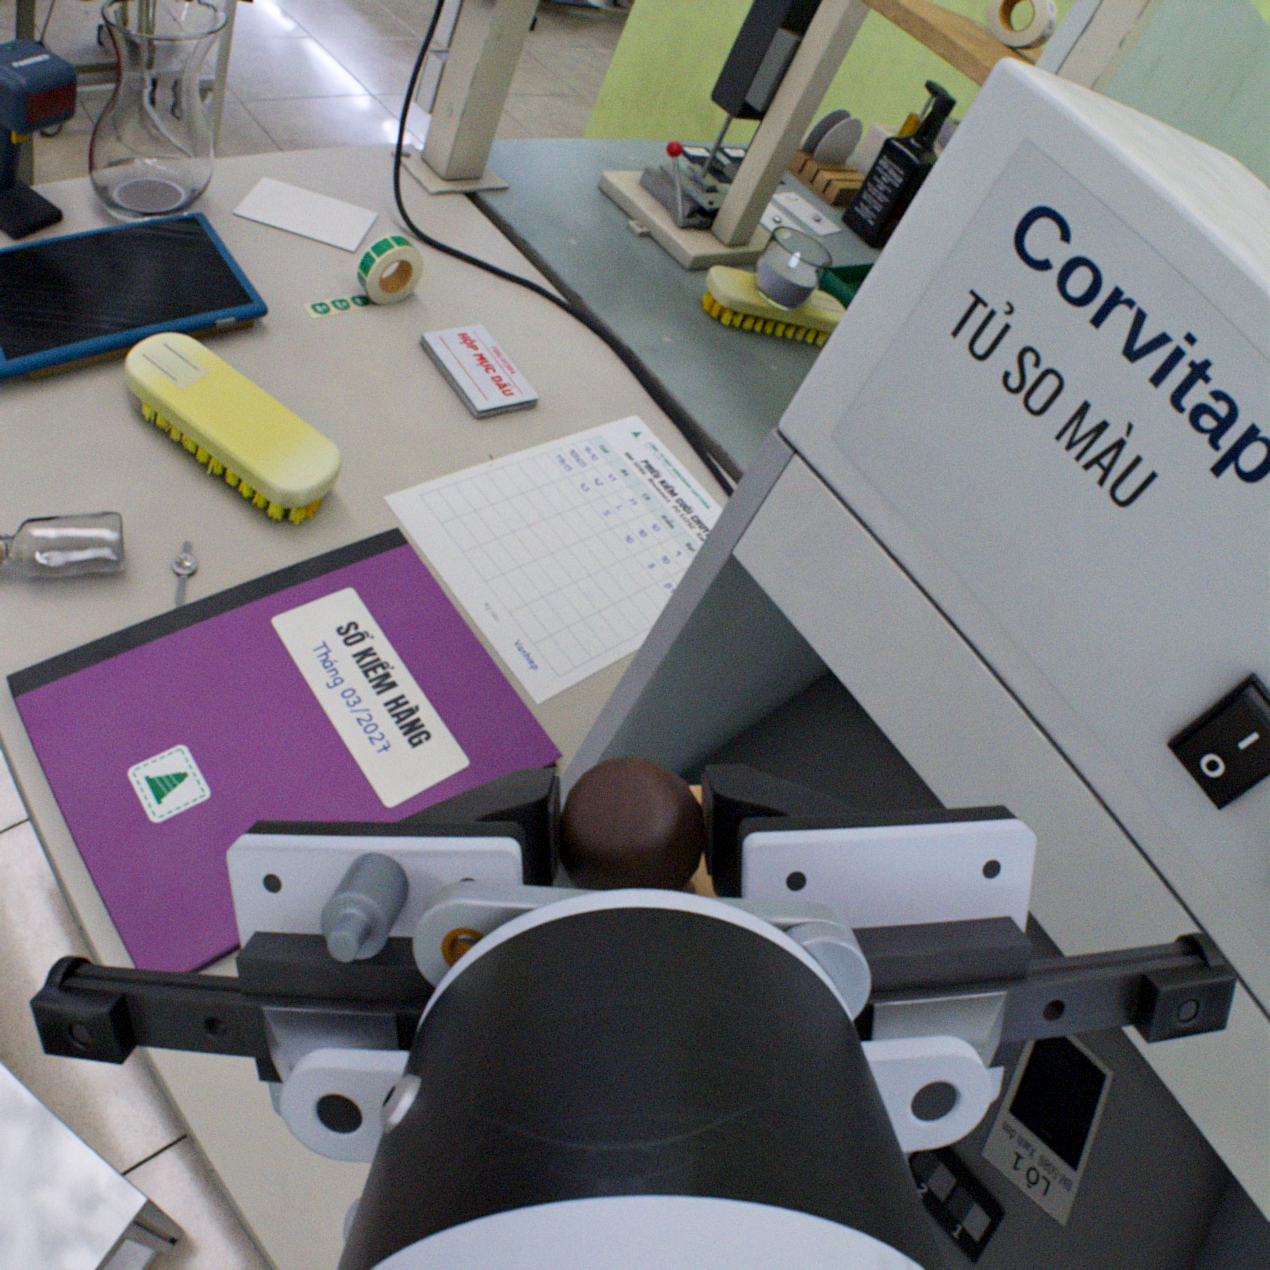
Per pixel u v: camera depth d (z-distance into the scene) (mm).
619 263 1075
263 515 658
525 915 100
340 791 545
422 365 825
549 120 3196
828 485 305
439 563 697
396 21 3326
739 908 108
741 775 190
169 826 487
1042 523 251
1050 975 119
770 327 1103
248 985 118
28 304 648
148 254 736
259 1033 117
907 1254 57
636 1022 75
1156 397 215
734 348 1057
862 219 1430
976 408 254
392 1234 59
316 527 671
